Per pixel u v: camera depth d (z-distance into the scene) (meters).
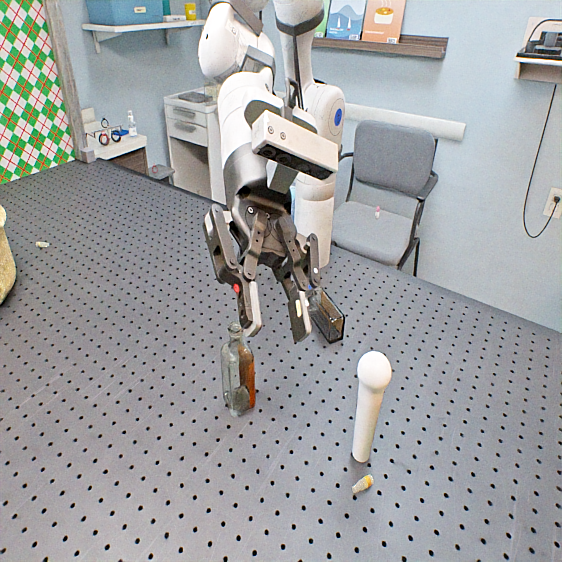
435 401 0.628
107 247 0.991
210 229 0.369
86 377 0.662
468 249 2.140
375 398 0.485
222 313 0.793
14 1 1.207
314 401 0.626
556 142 1.741
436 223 2.196
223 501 0.504
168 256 0.960
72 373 0.668
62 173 1.382
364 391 0.488
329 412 0.610
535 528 0.482
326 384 0.653
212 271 0.910
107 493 0.511
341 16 2.064
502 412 0.613
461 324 0.773
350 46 2.051
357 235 1.977
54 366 0.682
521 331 0.759
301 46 0.709
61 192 1.255
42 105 1.351
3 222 0.784
